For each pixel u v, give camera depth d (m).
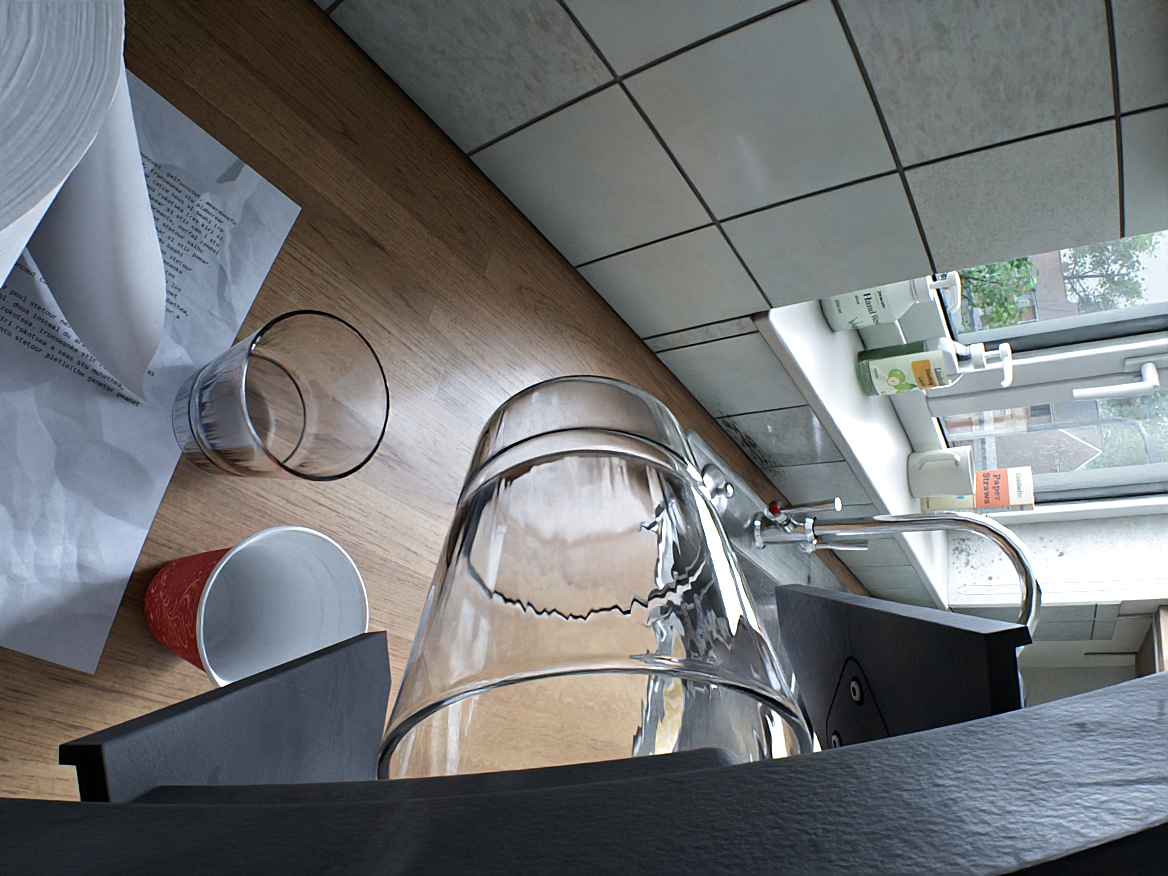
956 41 0.364
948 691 0.062
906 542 1.089
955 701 0.061
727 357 0.727
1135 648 1.507
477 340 0.530
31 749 0.257
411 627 0.449
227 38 0.370
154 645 0.313
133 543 0.310
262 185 0.387
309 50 0.419
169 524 0.327
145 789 0.051
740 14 0.384
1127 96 0.359
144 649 0.309
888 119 0.427
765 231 0.550
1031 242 0.490
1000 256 0.512
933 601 1.387
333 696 0.096
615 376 0.685
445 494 0.487
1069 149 0.407
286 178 0.402
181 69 0.345
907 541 1.088
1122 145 0.392
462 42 0.437
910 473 1.128
